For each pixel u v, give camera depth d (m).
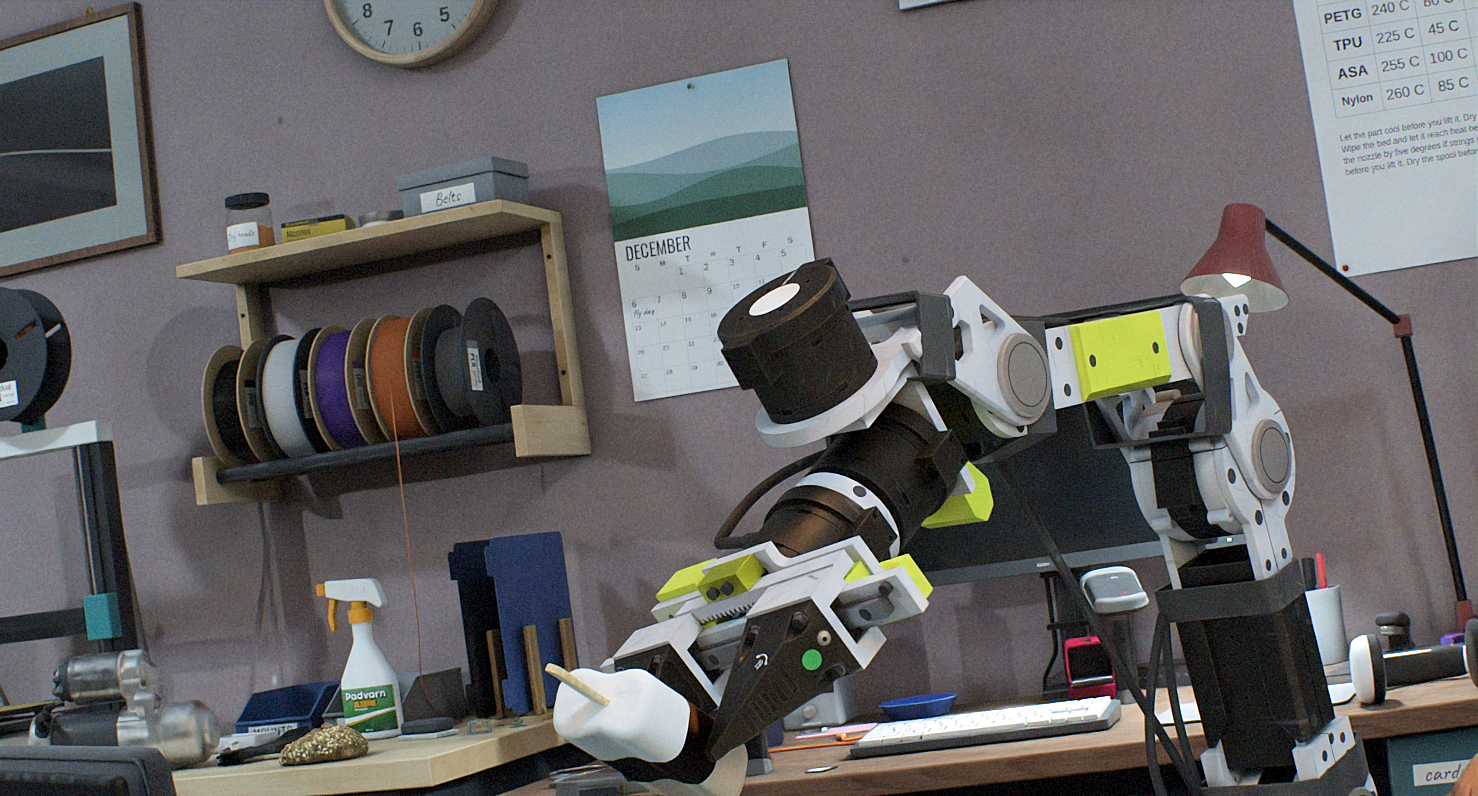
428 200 3.231
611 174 3.319
